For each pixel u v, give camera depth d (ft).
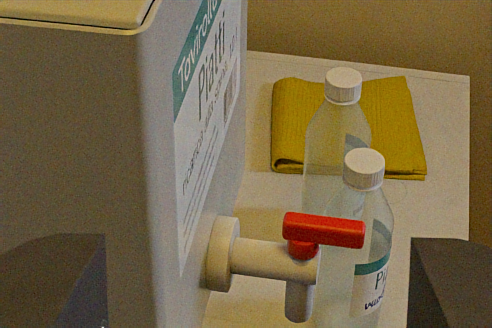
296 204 3.646
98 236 0.681
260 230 3.539
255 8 4.432
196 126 1.572
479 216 4.955
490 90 4.480
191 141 1.545
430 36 4.362
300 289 1.902
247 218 3.585
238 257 1.877
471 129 4.634
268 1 4.397
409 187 3.727
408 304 0.687
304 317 1.956
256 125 4.003
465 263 0.627
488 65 4.400
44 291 0.574
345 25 4.405
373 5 4.316
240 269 1.883
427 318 0.600
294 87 4.087
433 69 4.466
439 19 4.300
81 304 0.602
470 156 4.732
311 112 4.004
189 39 1.430
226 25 1.737
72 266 0.619
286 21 4.446
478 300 0.562
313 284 1.880
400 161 3.771
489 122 4.590
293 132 3.862
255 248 1.881
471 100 4.533
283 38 4.505
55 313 0.540
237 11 1.840
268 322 3.209
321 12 4.385
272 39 4.519
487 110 4.551
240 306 3.261
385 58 4.475
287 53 4.552
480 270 0.614
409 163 3.763
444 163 3.838
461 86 4.235
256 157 3.849
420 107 4.114
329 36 4.455
